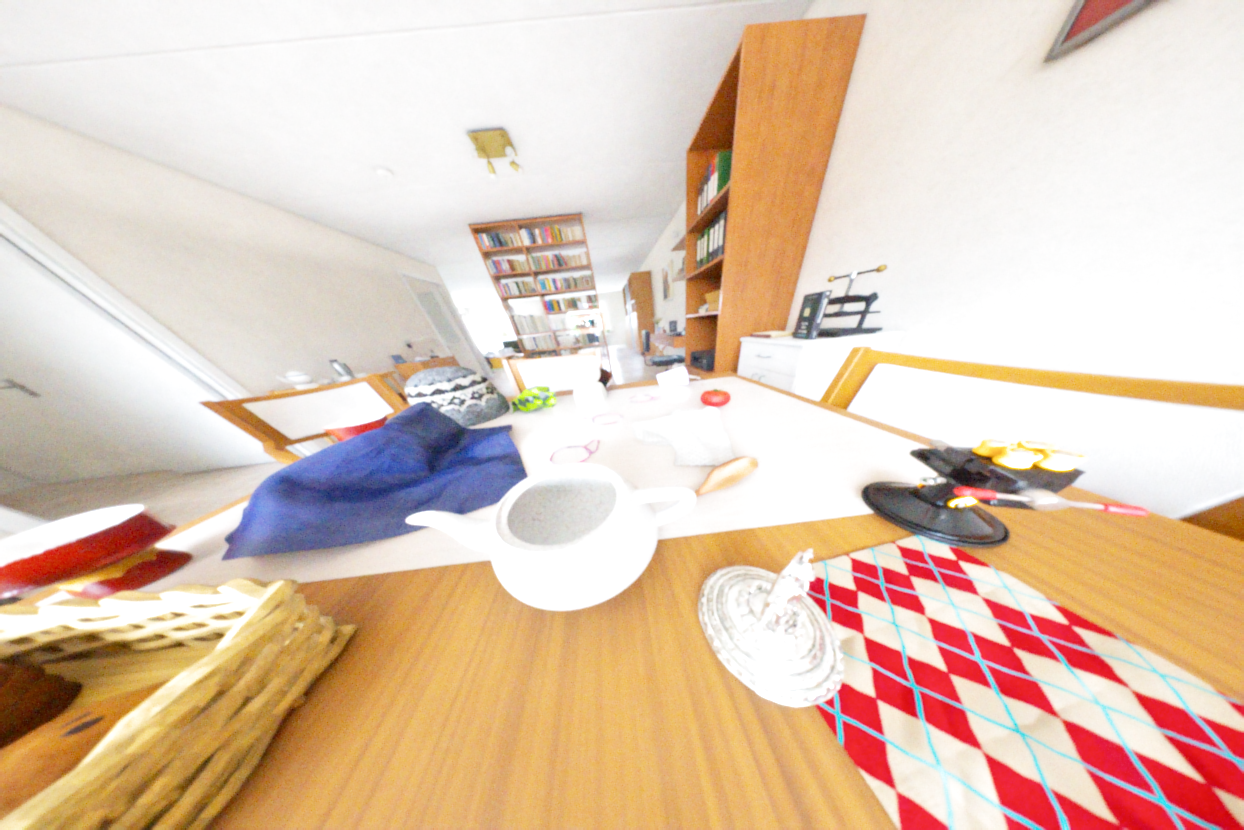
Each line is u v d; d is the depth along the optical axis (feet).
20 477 6.687
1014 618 0.436
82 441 6.248
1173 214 1.721
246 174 5.770
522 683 0.425
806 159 3.860
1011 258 2.413
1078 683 0.353
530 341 12.514
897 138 3.053
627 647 0.457
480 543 0.579
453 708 0.404
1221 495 0.617
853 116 3.459
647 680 0.412
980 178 2.498
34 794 0.285
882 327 3.360
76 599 0.449
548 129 5.430
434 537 0.765
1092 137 1.932
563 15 3.525
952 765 0.304
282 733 0.397
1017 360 2.501
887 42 2.966
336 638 0.498
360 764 0.359
